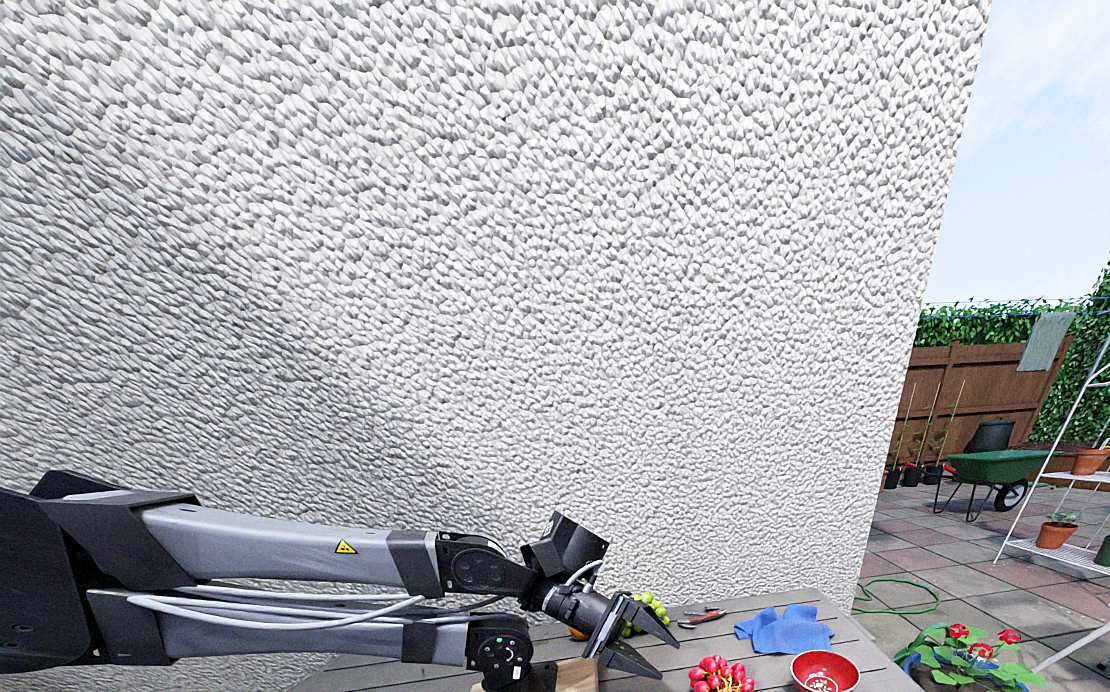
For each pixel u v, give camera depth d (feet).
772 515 2.209
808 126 1.270
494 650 1.158
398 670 1.883
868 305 1.631
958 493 13.931
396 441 1.616
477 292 1.371
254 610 0.764
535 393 1.602
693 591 2.460
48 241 1.125
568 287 1.410
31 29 0.925
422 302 1.360
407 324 1.390
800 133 1.276
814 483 2.128
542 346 1.506
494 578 1.064
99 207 1.104
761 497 2.120
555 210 1.280
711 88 1.180
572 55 1.094
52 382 1.310
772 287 1.527
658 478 1.938
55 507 0.576
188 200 1.126
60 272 1.165
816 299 1.582
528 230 1.298
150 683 2.126
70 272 1.168
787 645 1.815
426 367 1.478
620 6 1.059
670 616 2.235
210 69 1.002
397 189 1.188
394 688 1.752
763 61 1.166
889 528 10.013
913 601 5.866
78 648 0.652
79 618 0.638
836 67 1.201
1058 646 4.472
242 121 1.060
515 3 1.026
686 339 1.583
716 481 2.009
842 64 1.200
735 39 1.131
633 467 1.878
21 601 0.595
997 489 10.595
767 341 1.644
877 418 1.959
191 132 1.055
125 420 1.408
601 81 1.133
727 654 1.803
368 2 0.985
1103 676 3.935
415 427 1.597
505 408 1.616
